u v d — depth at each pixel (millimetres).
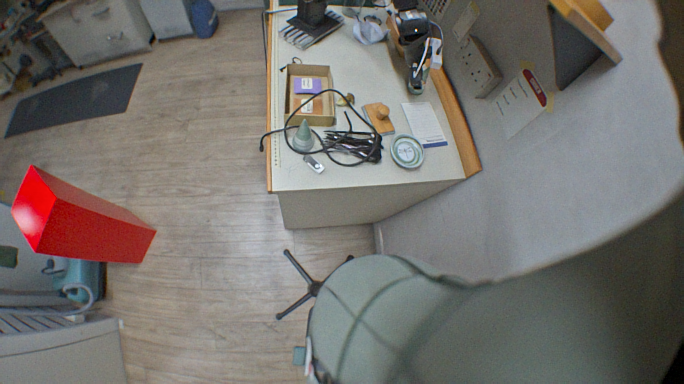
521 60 358
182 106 1601
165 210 1324
